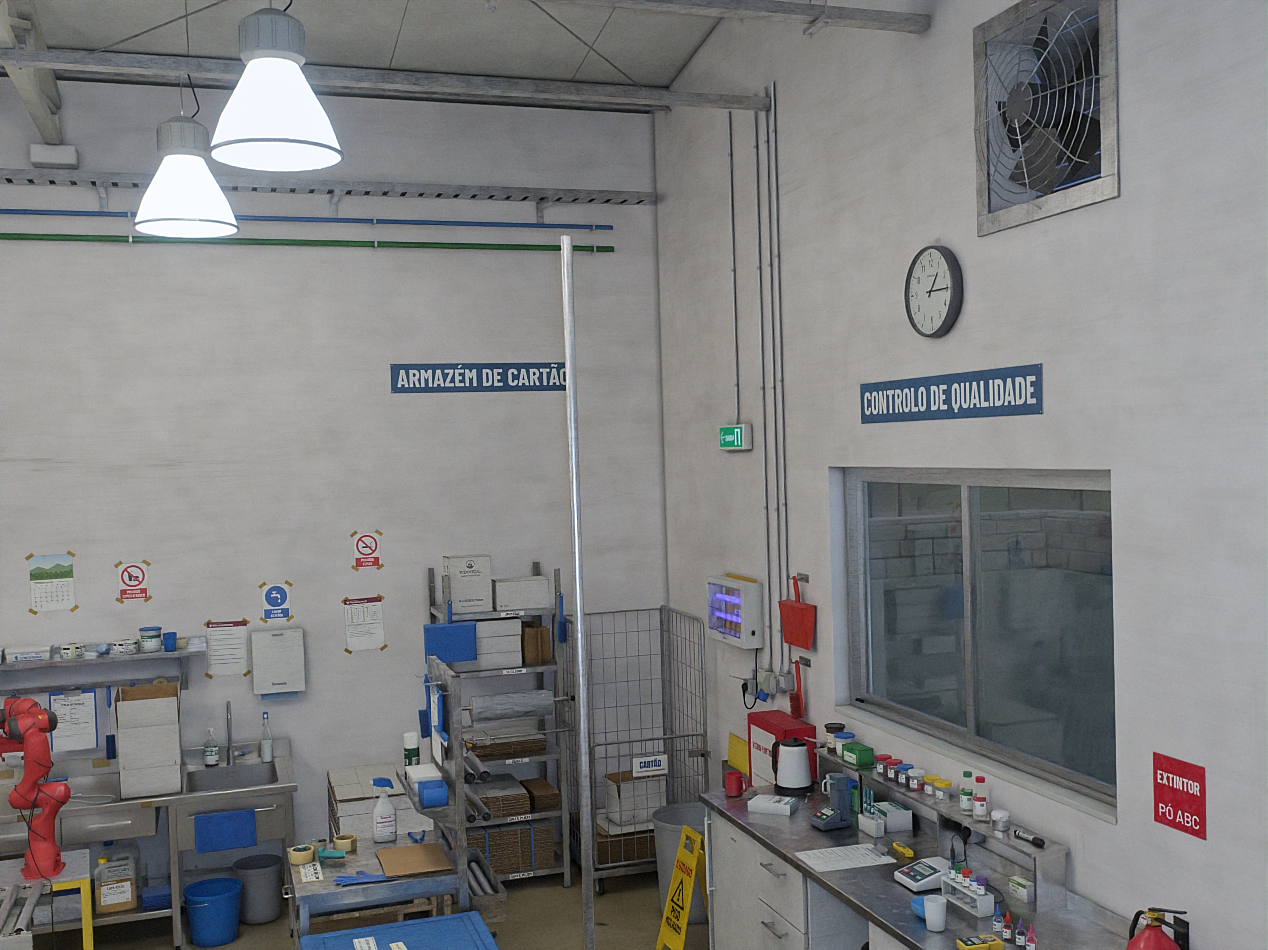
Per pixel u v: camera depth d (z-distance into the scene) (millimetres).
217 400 6971
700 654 7340
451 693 5012
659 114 7641
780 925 4929
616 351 7698
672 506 7693
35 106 5872
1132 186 3779
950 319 4679
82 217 6737
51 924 6157
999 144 4471
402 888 4940
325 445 7160
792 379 6038
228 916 6434
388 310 7258
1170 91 3616
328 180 6903
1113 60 3819
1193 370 3573
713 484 7046
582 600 2584
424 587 7354
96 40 6397
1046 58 4219
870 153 5250
